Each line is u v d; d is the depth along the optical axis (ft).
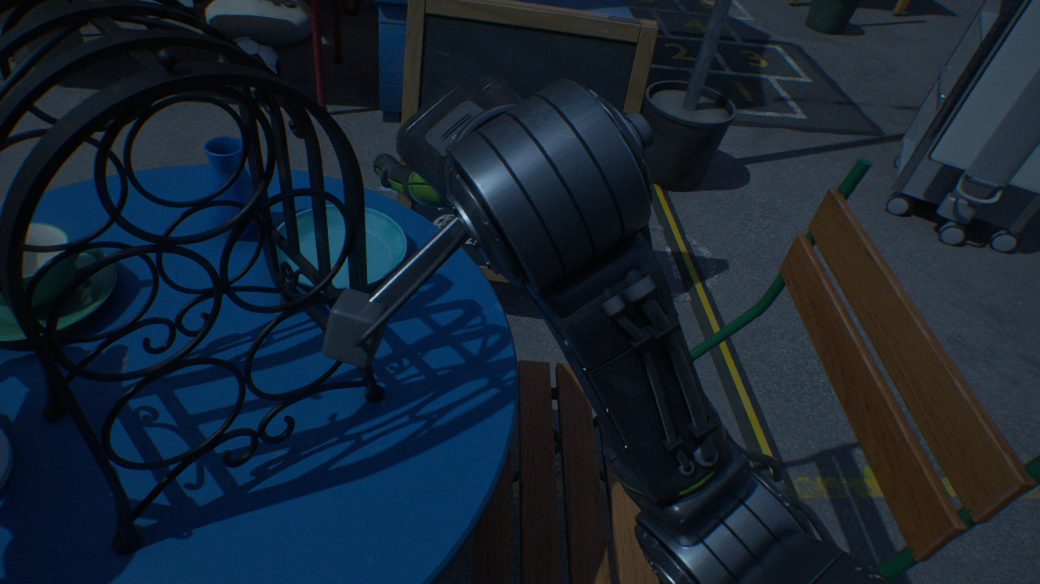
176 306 2.139
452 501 1.735
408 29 4.292
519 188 0.727
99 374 1.234
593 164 0.732
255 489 1.697
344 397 1.946
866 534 4.449
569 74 4.400
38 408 1.801
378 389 1.910
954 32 13.086
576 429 2.995
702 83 6.875
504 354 2.144
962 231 7.099
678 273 6.325
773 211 7.355
